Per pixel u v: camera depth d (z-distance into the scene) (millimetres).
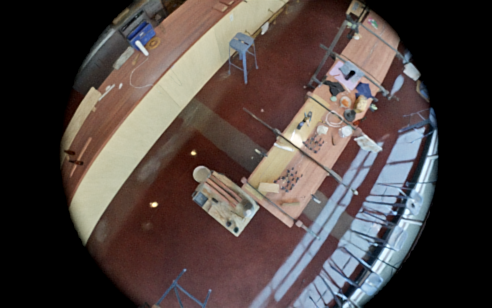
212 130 3035
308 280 2582
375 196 2804
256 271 2622
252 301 2532
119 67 2064
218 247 2695
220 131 3030
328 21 3465
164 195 2845
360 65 2065
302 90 3155
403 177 2852
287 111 3085
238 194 2100
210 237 2723
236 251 2682
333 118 1937
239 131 3027
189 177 2895
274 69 3237
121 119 1939
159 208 2807
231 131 3029
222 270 2628
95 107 1977
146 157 2961
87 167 1843
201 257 2666
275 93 3148
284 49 3319
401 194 2799
